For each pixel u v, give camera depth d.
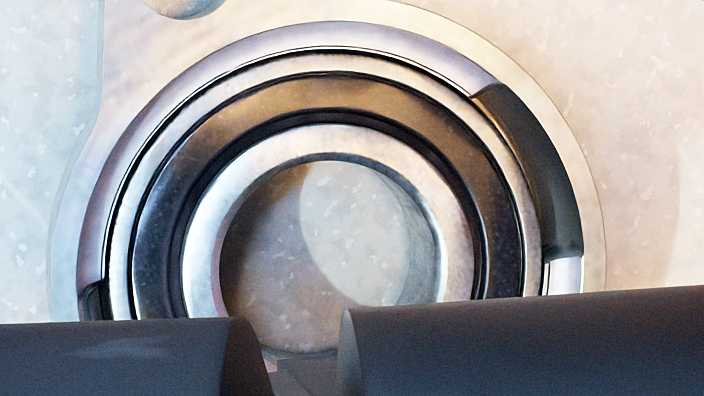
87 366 0.085
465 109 0.213
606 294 0.088
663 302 0.087
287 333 0.229
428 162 0.213
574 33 0.232
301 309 0.229
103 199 0.206
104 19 0.201
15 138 0.220
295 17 0.205
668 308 0.086
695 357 0.083
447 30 0.208
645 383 0.083
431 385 0.083
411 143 0.214
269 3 0.204
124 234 0.207
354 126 0.211
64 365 0.085
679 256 0.238
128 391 0.083
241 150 0.211
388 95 0.212
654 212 0.236
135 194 0.207
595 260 0.215
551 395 0.082
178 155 0.208
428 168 0.213
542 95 0.211
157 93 0.203
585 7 0.232
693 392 0.082
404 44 0.211
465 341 0.085
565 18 0.231
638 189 0.236
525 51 0.231
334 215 0.228
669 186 0.236
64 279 0.203
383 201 0.229
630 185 0.235
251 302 0.227
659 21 0.234
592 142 0.234
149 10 0.202
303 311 0.229
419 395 0.082
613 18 0.233
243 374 0.089
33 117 0.220
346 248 0.229
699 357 0.083
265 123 0.210
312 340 0.229
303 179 0.227
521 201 0.216
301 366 0.145
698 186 0.237
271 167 0.210
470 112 0.214
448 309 0.087
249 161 0.209
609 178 0.235
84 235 0.205
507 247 0.217
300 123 0.212
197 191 0.210
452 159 0.214
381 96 0.212
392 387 0.083
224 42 0.204
